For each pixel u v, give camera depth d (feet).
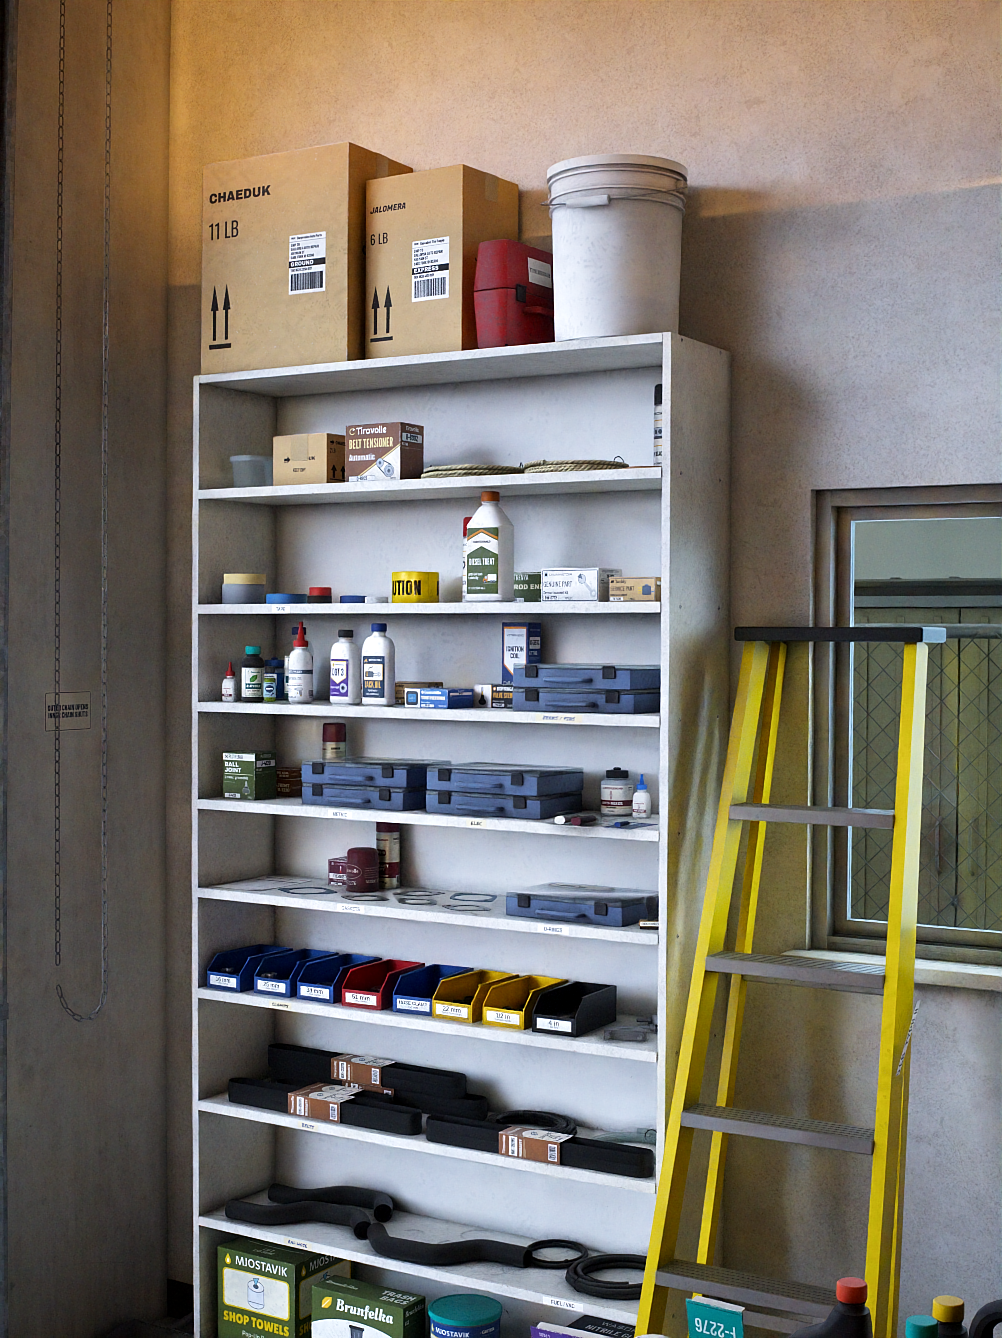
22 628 13.911
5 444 13.130
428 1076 13.534
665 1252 11.372
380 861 13.910
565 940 13.315
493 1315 12.977
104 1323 14.767
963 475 11.738
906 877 11.167
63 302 14.224
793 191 12.323
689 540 12.019
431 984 13.595
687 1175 12.155
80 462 14.421
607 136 13.065
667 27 12.800
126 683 14.922
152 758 15.207
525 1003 13.169
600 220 11.968
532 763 13.441
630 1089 13.049
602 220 11.964
